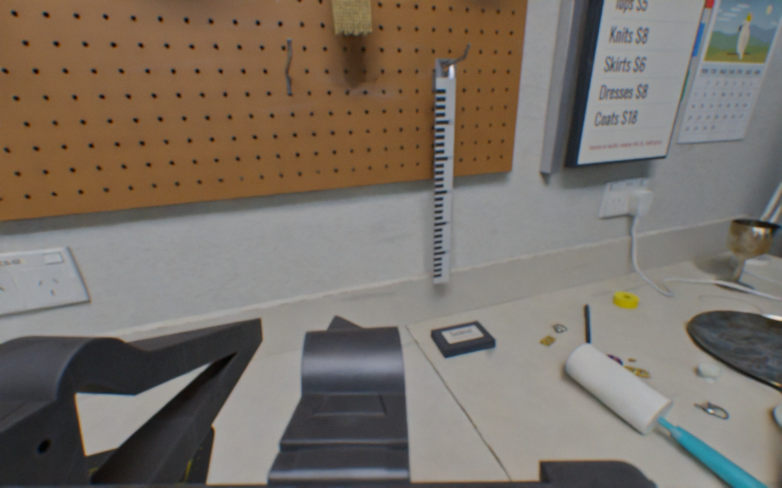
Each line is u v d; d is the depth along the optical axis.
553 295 0.683
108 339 0.072
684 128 0.684
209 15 0.371
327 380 0.061
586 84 0.521
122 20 0.350
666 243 0.763
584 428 0.392
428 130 0.494
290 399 0.452
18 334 0.434
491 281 0.634
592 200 0.674
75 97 0.375
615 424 0.396
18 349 0.067
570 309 0.631
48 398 0.062
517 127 0.564
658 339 0.539
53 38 0.338
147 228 0.440
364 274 0.565
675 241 0.771
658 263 0.778
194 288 0.485
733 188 0.806
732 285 0.669
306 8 0.397
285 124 0.431
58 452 0.062
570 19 0.502
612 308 0.629
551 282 0.686
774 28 0.671
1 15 0.322
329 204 0.506
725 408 0.410
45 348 0.067
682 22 0.539
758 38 0.666
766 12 0.650
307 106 0.432
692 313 0.603
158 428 0.095
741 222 0.670
